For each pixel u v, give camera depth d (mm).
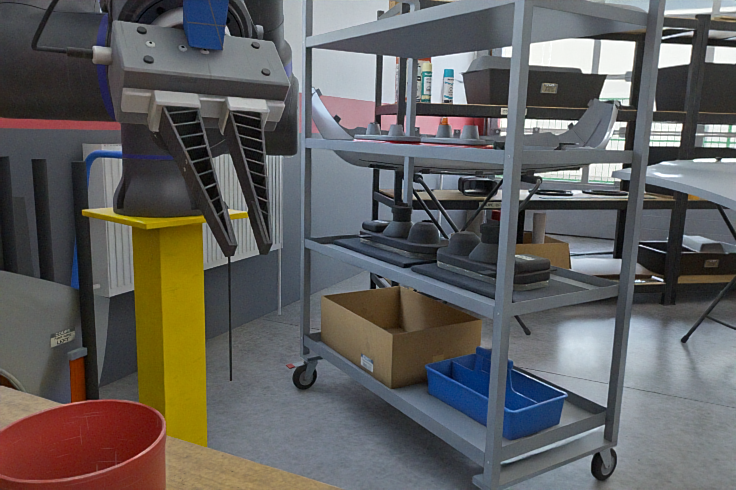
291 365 2558
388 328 2785
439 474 1992
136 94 376
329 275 4292
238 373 2757
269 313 3654
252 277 3467
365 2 4360
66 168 2321
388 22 1892
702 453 2177
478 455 1688
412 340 2158
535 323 3605
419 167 3110
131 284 2501
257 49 427
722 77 3933
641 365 2992
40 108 564
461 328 2266
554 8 1525
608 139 3378
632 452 2168
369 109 4593
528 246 3868
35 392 1563
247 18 446
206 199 347
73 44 540
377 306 2733
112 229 2377
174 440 378
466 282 1877
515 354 3090
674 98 4143
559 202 3770
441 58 5883
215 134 609
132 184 1158
